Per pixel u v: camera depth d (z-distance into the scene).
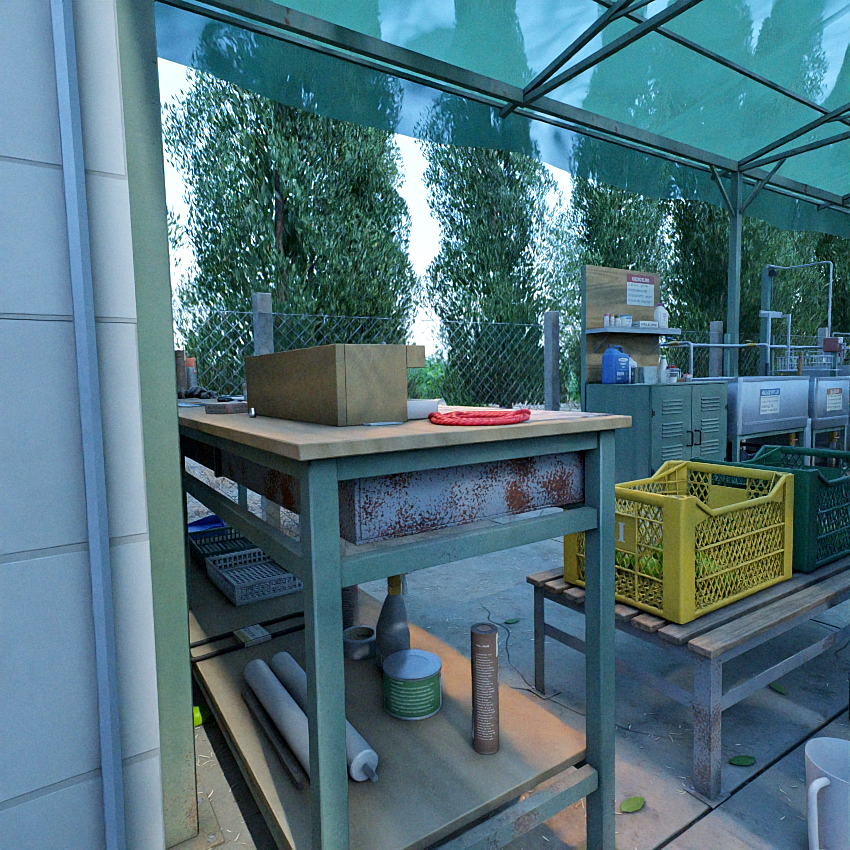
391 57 3.552
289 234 6.171
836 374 5.620
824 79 4.568
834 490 1.736
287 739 1.100
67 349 0.473
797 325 11.850
